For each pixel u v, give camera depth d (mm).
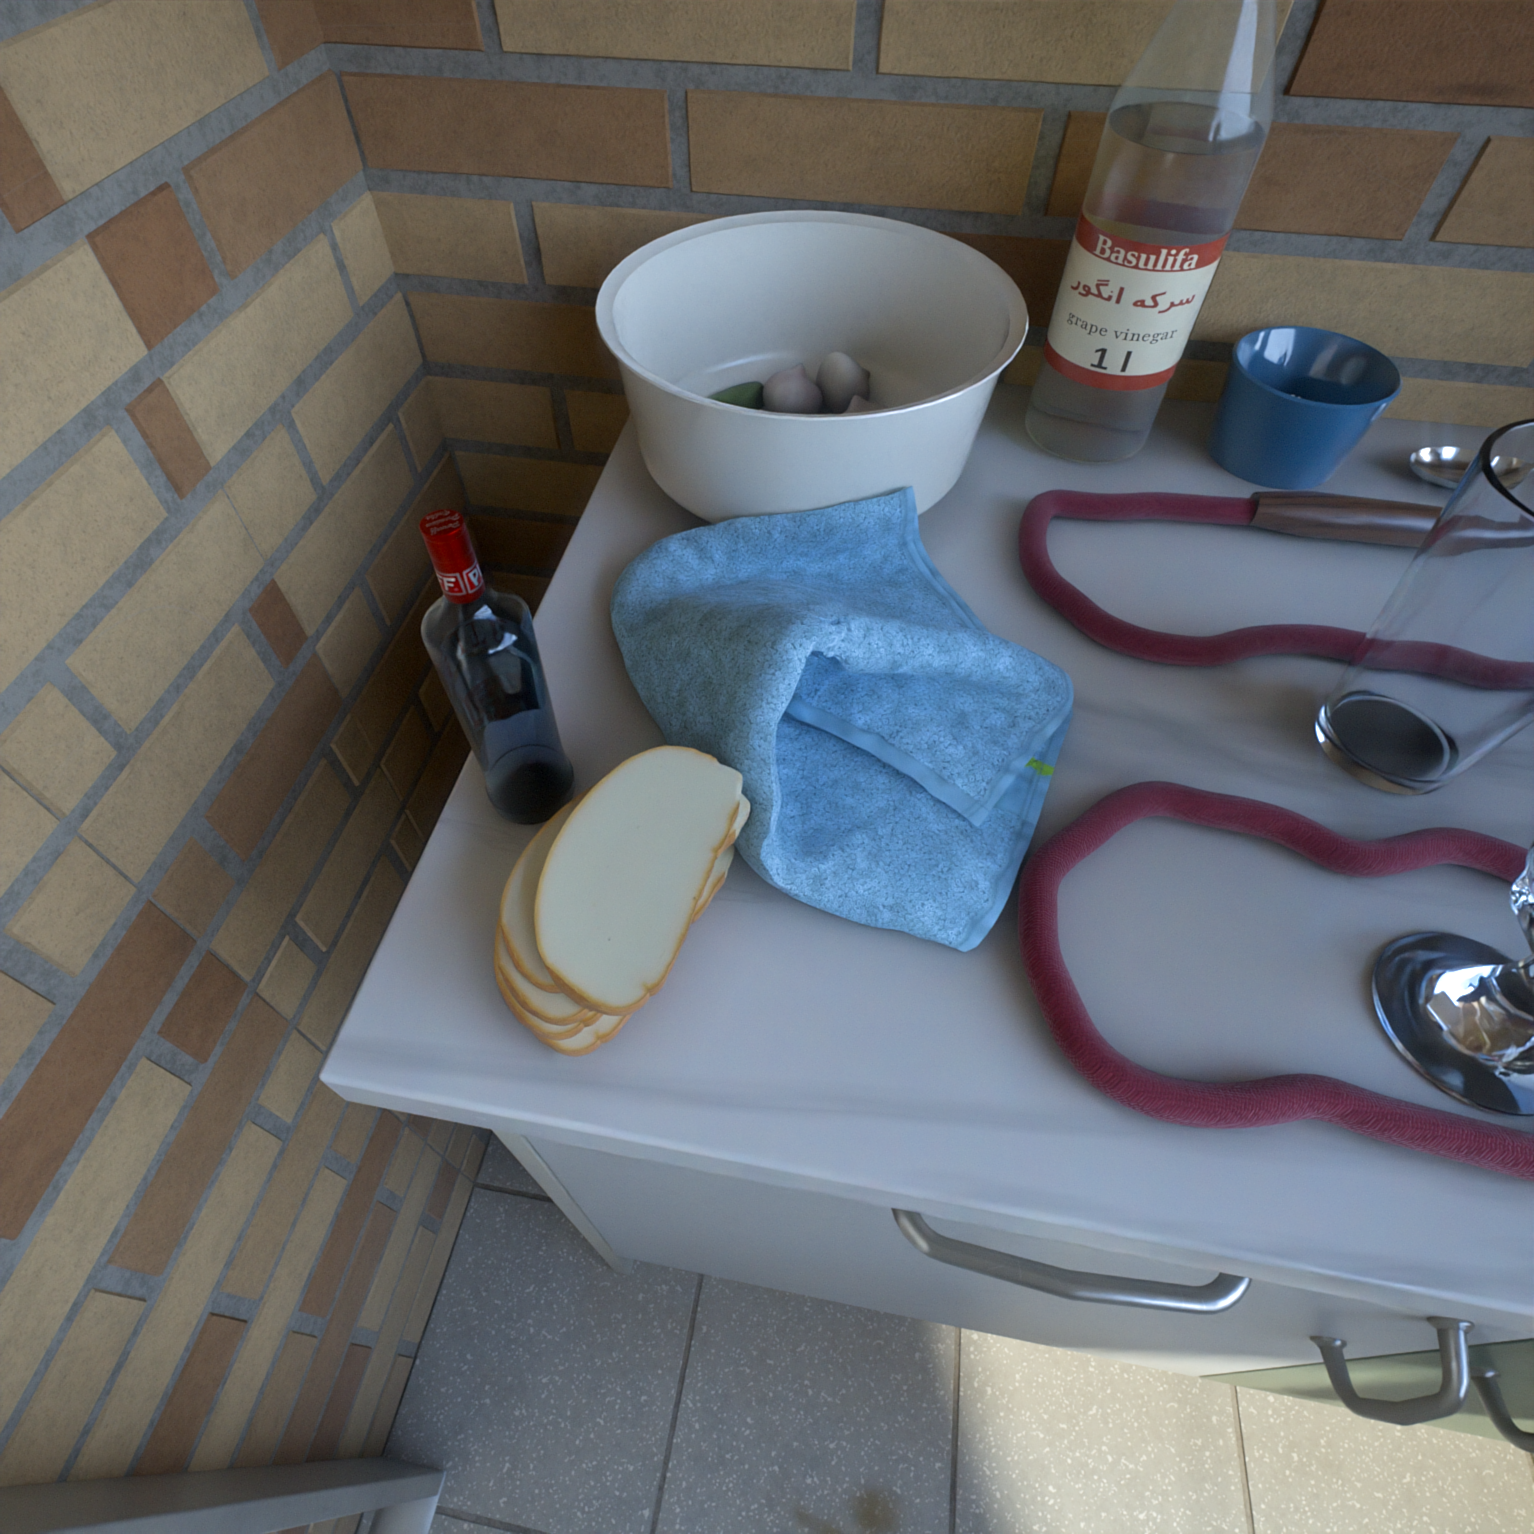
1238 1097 312
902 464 453
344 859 693
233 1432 655
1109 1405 952
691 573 480
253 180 501
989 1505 902
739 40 504
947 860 371
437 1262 1004
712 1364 977
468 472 783
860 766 402
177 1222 560
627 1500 906
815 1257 692
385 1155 838
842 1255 662
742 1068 334
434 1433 941
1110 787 414
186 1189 565
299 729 613
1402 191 504
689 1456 928
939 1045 339
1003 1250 544
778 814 361
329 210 573
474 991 354
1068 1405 953
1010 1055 337
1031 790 407
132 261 431
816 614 357
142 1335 545
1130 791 394
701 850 334
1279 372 575
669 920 316
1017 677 396
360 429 635
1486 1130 305
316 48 540
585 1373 972
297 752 615
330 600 627
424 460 730
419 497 731
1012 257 568
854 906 360
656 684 416
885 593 481
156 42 427
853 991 353
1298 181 509
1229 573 506
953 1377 970
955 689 412
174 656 493
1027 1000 350
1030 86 499
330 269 578
